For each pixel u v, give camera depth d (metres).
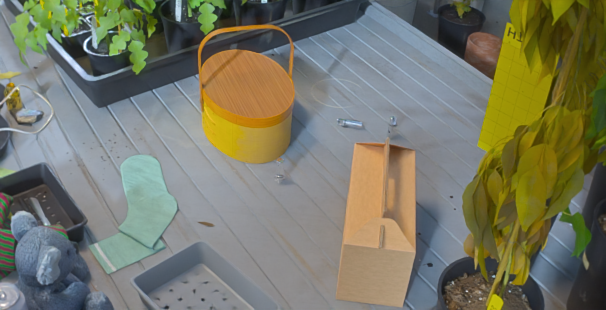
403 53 2.013
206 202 1.459
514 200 0.797
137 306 1.220
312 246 1.370
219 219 1.420
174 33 1.795
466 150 1.653
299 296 1.265
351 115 1.742
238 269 1.236
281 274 1.306
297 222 1.424
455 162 1.613
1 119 1.599
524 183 0.752
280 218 1.429
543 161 0.741
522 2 0.751
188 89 1.793
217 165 1.553
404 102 1.804
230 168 1.548
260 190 1.495
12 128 1.617
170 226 1.390
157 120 1.676
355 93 1.824
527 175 0.748
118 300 1.227
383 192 1.277
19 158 1.529
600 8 0.753
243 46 1.895
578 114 0.734
